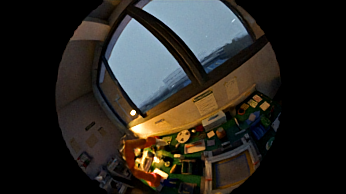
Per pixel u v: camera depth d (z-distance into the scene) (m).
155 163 0.490
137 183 0.510
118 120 1.165
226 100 0.471
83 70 0.579
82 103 0.849
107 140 1.142
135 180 0.605
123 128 1.187
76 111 0.564
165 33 0.371
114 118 1.124
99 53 0.587
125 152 0.288
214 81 0.445
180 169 0.320
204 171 0.203
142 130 1.071
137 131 1.169
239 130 0.266
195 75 0.473
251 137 0.136
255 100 0.254
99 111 1.365
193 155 0.390
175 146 0.604
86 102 1.004
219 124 0.456
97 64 0.708
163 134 0.879
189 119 0.670
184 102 0.597
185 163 0.331
